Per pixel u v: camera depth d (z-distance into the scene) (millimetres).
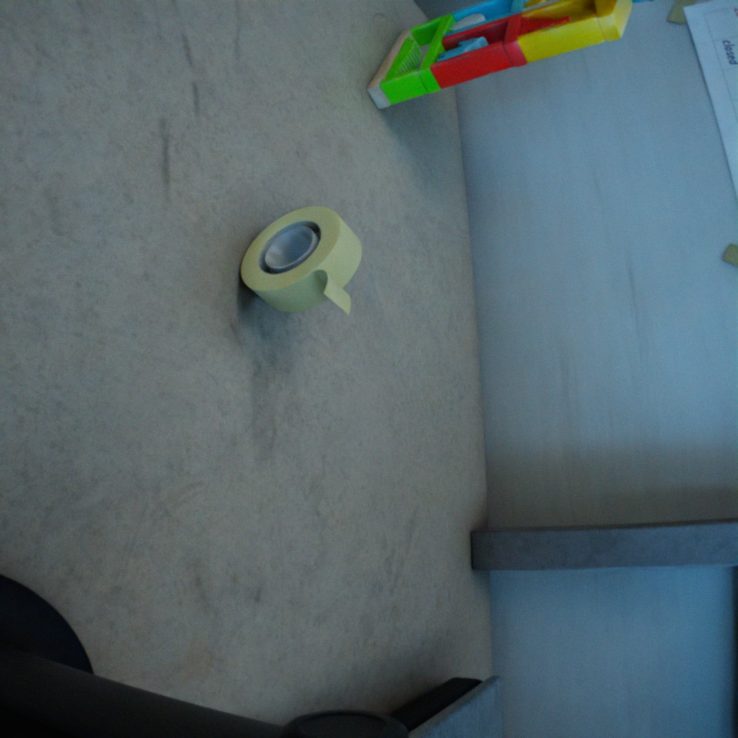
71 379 221
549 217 587
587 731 477
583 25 383
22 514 196
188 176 288
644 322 527
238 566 280
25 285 209
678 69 546
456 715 341
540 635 517
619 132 567
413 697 394
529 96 621
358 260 299
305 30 397
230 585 274
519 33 418
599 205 565
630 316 534
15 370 202
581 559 458
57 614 190
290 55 377
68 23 232
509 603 536
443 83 445
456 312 546
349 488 367
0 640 158
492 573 549
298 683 300
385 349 428
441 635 440
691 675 449
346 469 367
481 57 420
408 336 460
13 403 200
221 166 309
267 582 295
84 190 235
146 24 272
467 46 449
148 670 226
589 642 495
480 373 593
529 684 511
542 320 573
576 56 602
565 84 603
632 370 525
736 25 521
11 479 194
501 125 631
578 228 571
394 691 375
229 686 260
